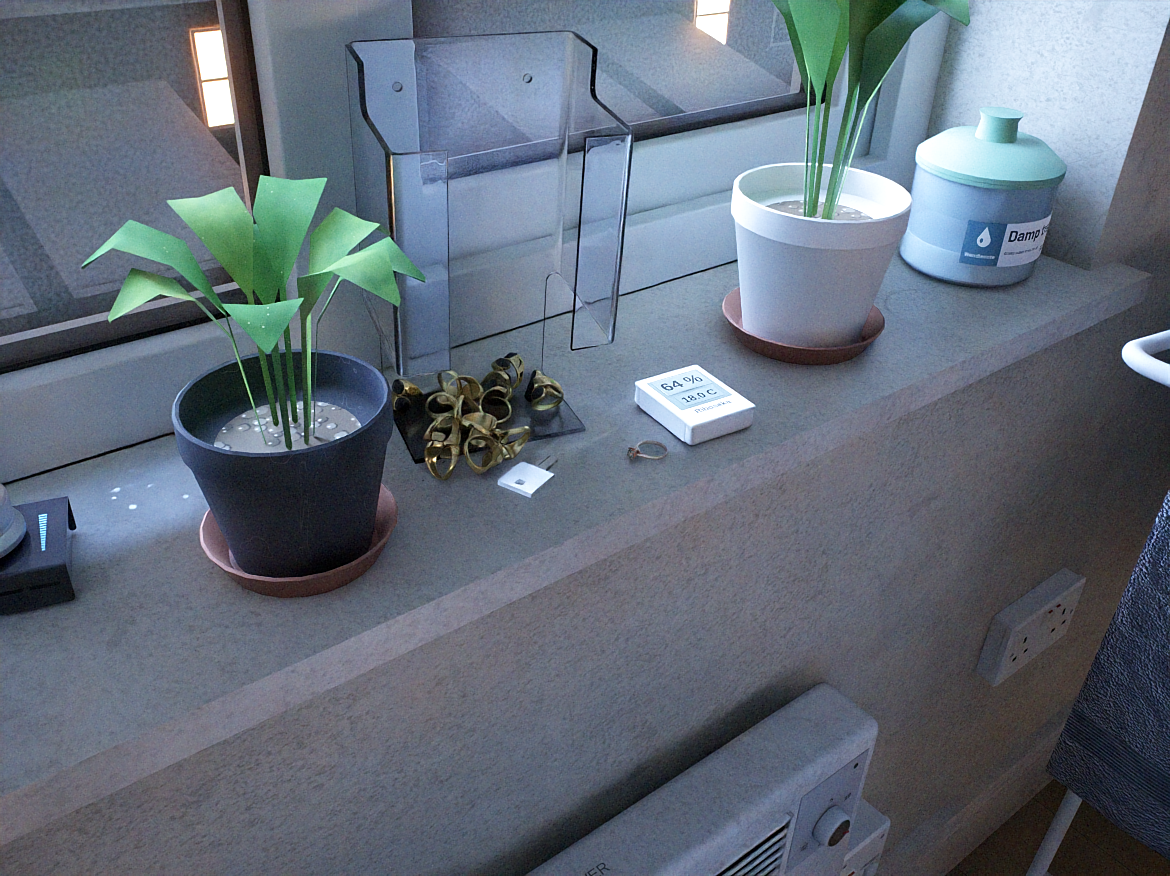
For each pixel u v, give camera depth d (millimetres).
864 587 883
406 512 563
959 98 929
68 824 470
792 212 728
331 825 585
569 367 707
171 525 546
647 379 662
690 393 647
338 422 512
